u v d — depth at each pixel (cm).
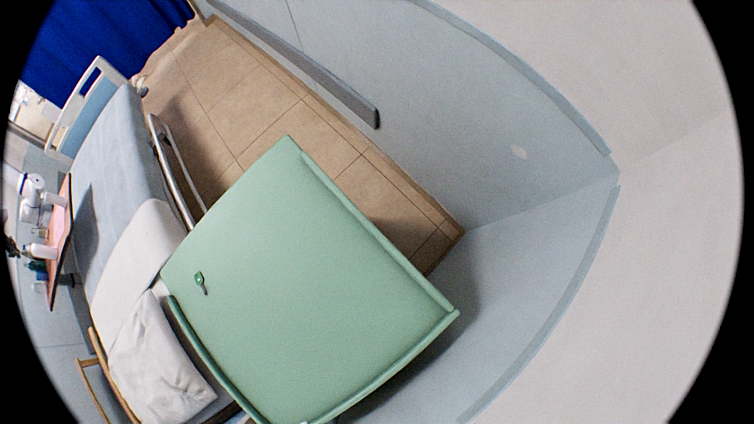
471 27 34.7
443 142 74.8
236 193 43.4
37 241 53.5
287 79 155.4
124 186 68.1
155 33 144.5
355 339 36.1
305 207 42.2
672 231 11.3
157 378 39.2
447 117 63.2
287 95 151.3
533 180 51.7
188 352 52.8
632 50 14.4
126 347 40.9
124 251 60.0
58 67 61.7
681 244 9.3
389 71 67.1
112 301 54.6
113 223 63.4
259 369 34.4
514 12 26.2
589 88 24.7
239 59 165.9
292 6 73.4
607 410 7.0
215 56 170.6
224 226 41.8
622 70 17.7
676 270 8.7
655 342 7.1
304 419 31.5
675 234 10.6
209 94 157.6
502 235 66.4
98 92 79.1
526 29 27.0
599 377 10.4
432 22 40.7
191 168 140.7
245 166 138.8
